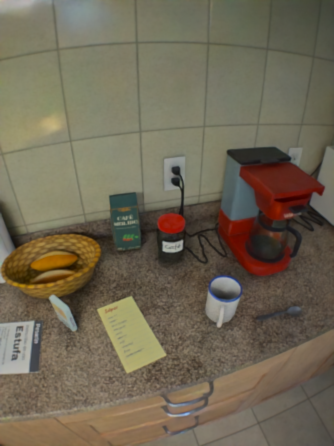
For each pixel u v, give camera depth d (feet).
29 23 1.625
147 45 2.004
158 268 2.673
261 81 2.460
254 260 2.559
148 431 2.835
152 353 1.956
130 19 1.832
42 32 1.701
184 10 1.881
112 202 2.544
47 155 2.340
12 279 2.286
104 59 1.984
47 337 2.032
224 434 3.670
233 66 2.300
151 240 3.008
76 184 2.607
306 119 2.878
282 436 3.539
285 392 4.161
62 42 1.800
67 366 1.843
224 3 1.903
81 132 2.314
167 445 3.561
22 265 2.515
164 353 1.956
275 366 2.505
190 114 2.502
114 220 2.614
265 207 2.254
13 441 2.175
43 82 1.948
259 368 2.346
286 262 2.534
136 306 2.309
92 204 2.796
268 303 2.305
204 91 2.392
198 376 1.802
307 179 2.168
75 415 1.879
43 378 1.748
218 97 2.463
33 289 2.167
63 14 1.664
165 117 2.455
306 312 2.199
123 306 2.308
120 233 2.718
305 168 3.346
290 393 4.134
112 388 1.726
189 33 2.019
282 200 2.494
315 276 2.535
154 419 2.587
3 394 1.607
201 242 2.977
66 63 1.913
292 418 3.763
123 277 2.578
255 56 2.280
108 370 1.837
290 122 2.849
